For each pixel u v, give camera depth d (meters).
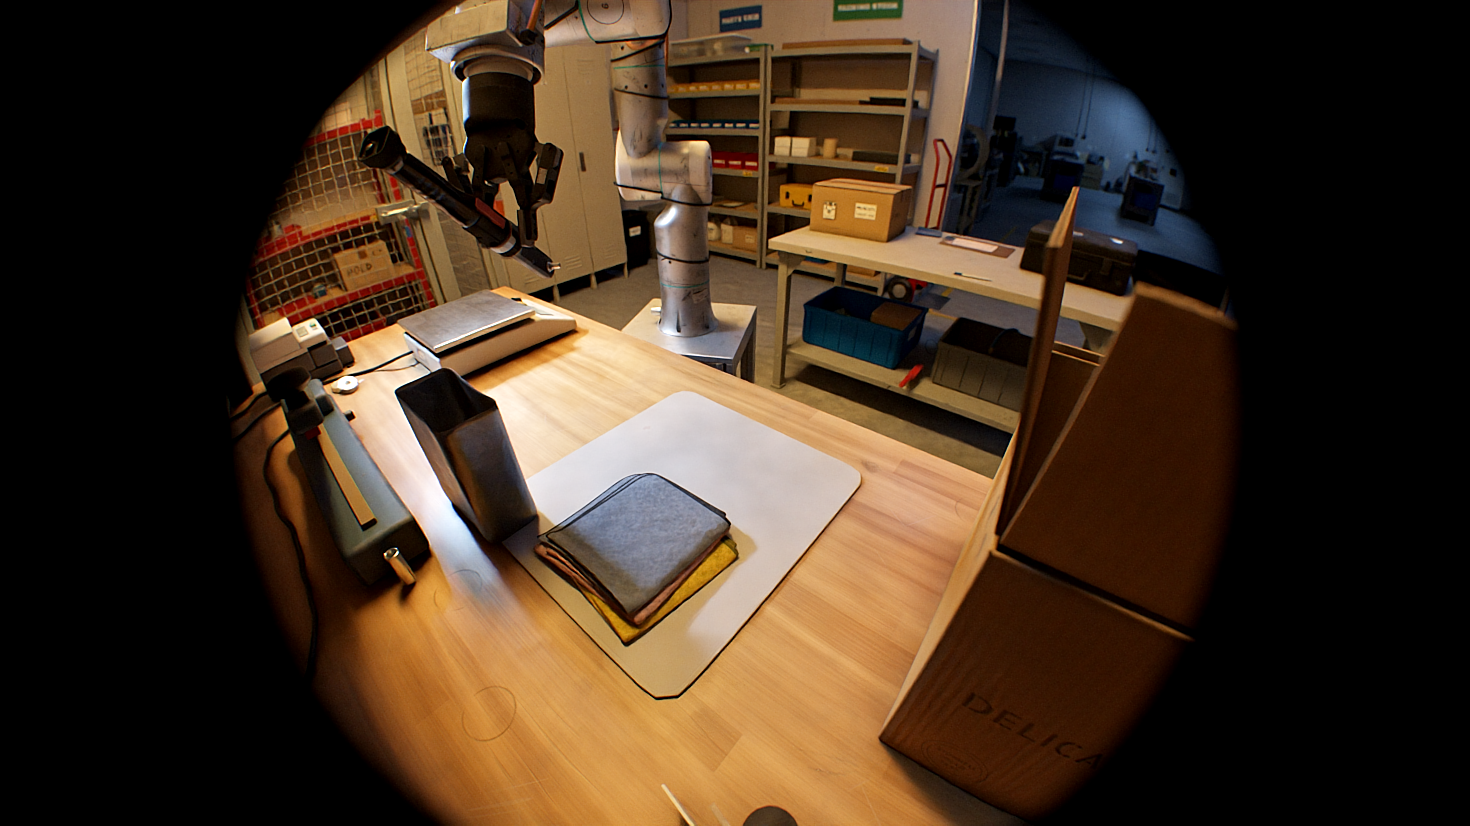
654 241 4.440
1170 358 0.100
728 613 0.436
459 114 1.683
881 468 0.614
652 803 0.304
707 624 0.426
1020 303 1.512
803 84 3.638
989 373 1.906
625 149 0.889
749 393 0.774
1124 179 11.982
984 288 1.568
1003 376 1.872
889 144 3.467
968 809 0.291
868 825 0.289
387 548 0.443
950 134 3.156
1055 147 12.385
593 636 0.414
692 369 0.844
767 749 0.337
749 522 0.531
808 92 3.648
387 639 0.400
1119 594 0.162
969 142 11.279
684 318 1.082
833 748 0.337
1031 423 0.202
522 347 0.889
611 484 0.585
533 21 0.367
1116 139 11.571
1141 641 0.164
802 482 0.587
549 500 0.560
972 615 0.218
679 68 4.045
